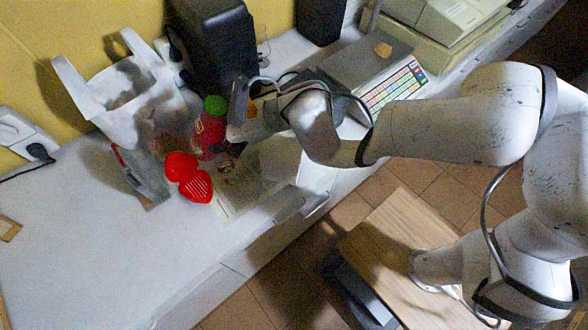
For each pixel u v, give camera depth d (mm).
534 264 369
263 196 731
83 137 843
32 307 595
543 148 299
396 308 701
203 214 706
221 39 687
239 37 714
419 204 853
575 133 284
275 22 1057
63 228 689
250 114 524
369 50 885
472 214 1624
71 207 720
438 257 623
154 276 627
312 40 1076
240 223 693
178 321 956
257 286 1424
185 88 955
